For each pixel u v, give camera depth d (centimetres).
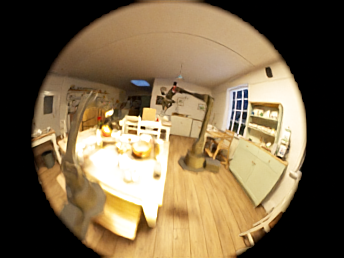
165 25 47.1
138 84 540.5
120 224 22.4
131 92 736.1
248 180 88.8
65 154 10.1
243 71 116.1
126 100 759.5
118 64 191.6
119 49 105.1
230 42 47.9
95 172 28.8
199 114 428.4
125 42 81.8
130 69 257.1
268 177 45.2
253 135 124.7
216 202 83.8
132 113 575.8
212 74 226.6
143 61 202.0
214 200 88.4
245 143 123.6
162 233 41.7
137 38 78.0
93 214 9.1
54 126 90.9
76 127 14.9
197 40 79.5
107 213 25.7
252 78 97.5
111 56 125.7
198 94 43.3
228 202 77.9
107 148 53.6
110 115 52.6
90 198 12.3
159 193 30.0
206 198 94.6
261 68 51.3
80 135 59.9
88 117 220.9
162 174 42.5
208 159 53.0
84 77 182.2
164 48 130.7
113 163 41.1
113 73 263.1
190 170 47.2
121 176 34.0
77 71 102.1
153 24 42.6
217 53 103.3
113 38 53.8
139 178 35.2
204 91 391.8
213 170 47.3
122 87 566.6
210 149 280.1
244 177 102.2
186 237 36.3
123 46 97.4
